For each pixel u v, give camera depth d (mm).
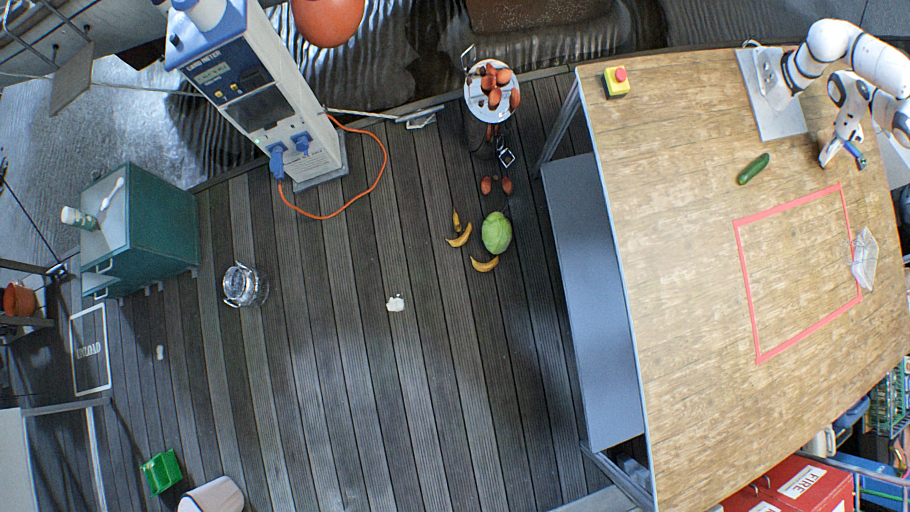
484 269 1952
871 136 1164
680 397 1046
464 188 2033
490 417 1899
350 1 1412
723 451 1023
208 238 1999
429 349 1939
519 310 1961
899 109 641
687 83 1164
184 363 1915
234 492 1773
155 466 1831
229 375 1911
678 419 1038
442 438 1887
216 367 1915
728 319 1072
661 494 1012
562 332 1949
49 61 1155
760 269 1091
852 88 875
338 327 1948
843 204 1122
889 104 719
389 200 2025
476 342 1942
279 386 1910
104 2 1136
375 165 2047
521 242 2002
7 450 1030
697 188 1121
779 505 1181
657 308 1077
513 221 2014
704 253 1096
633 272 1089
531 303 1966
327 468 1863
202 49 929
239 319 1949
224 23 931
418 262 1988
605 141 1135
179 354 1921
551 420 1898
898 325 1063
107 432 1850
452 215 2016
